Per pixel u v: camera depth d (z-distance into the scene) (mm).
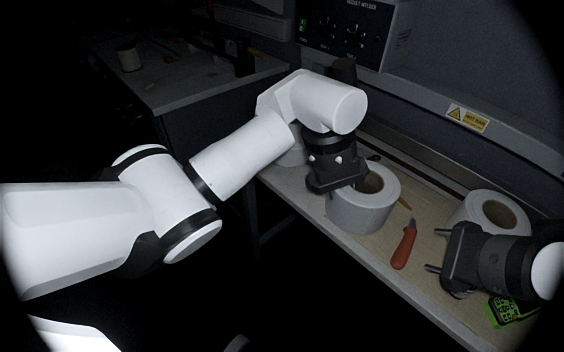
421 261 538
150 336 1121
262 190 1569
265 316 1221
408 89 606
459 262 379
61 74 3003
